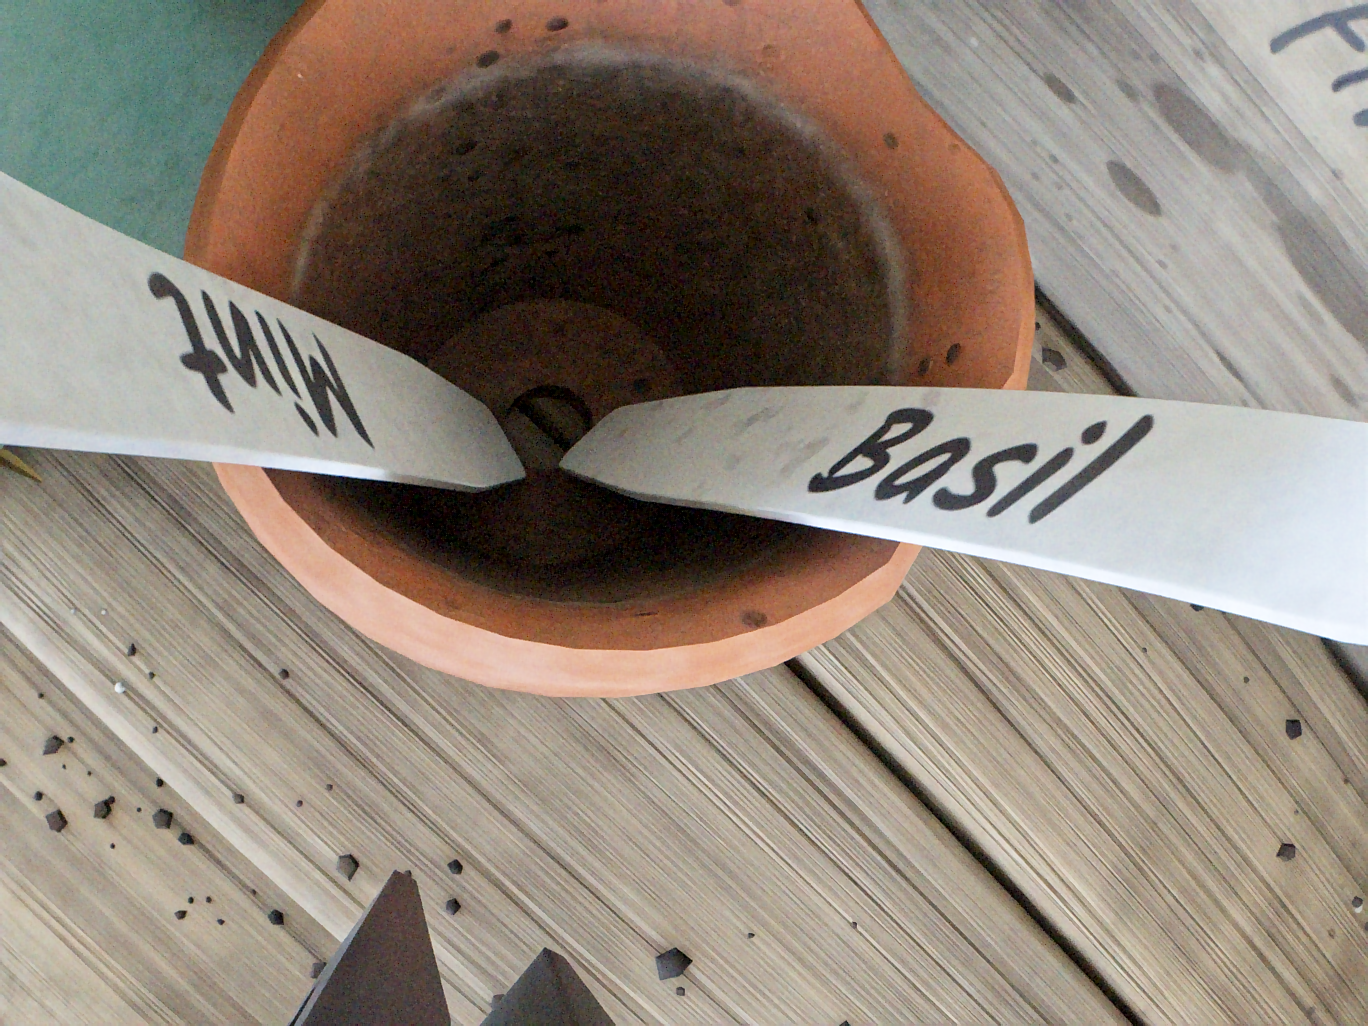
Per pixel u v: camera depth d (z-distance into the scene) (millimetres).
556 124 113
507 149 115
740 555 124
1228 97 118
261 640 153
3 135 92
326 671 156
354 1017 57
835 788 180
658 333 153
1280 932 206
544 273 143
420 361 144
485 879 168
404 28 89
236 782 155
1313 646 199
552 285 147
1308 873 206
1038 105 139
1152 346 171
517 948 170
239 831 157
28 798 171
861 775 181
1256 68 111
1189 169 133
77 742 173
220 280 75
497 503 153
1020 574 182
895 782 183
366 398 98
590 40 101
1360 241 124
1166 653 192
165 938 182
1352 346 141
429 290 132
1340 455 71
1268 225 132
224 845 183
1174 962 201
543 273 143
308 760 158
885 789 182
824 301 127
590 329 152
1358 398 149
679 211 130
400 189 110
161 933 182
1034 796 189
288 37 82
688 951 178
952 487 93
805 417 117
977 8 129
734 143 116
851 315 124
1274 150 120
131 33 95
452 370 148
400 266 122
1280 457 74
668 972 176
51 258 52
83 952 178
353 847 161
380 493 123
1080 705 189
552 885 170
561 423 160
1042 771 189
